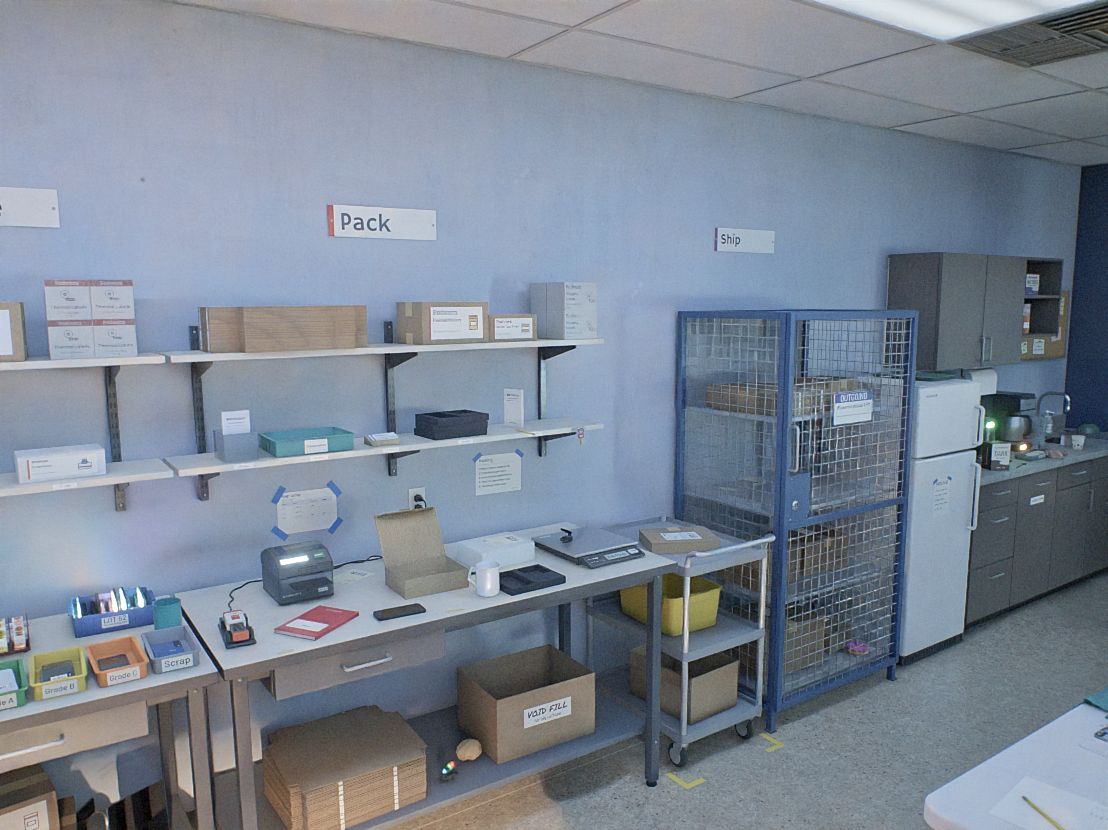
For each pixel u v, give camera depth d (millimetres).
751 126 4007
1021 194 5444
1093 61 3269
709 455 4047
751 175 4044
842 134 4383
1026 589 4836
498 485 3438
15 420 2466
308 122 2844
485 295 3304
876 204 4607
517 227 3350
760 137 4049
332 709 3141
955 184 5010
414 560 2882
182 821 2618
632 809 3054
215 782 2835
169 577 2761
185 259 2678
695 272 3912
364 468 3104
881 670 4181
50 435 2522
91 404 2574
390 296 3083
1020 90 3736
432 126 3098
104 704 2025
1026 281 5145
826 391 3671
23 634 2302
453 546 3274
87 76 2466
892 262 4684
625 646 3936
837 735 3560
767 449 4333
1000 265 4767
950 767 3300
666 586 3797
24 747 1963
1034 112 4177
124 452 2642
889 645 4060
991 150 5189
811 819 2981
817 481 4108
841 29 2893
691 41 3029
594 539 3208
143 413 2661
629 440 3804
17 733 1952
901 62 3298
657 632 3110
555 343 3180
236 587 2813
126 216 2569
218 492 2819
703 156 3858
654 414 3871
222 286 2751
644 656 3547
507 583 2761
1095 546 5295
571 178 3467
